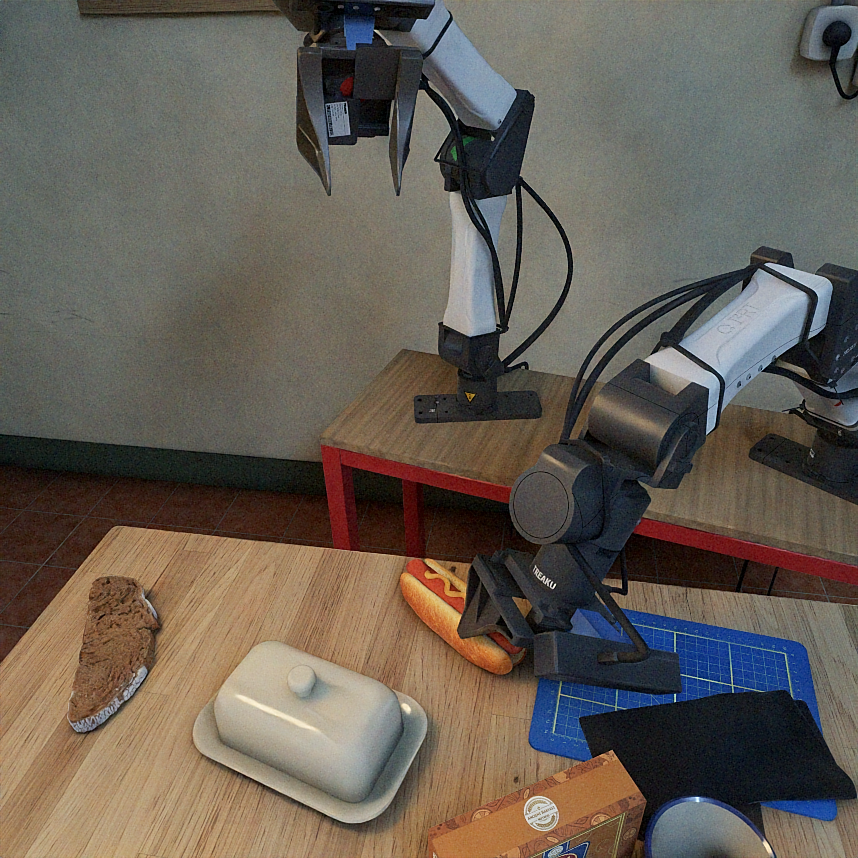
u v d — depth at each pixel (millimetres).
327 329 1810
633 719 618
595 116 1433
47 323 1956
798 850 529
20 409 2148
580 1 1331
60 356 2010
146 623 710
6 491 2169
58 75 1579
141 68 1539
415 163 1546
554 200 1537
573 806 432
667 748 593
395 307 1743
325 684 589
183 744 613
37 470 2256
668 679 538
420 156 1536
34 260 1852
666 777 568
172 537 836
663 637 693
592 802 434
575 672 496
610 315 1656
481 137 937
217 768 594
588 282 1623
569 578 572
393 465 1056
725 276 629
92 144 1652
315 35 693
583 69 1391
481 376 1064
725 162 1437
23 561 1909
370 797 563
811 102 1354
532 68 1406
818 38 1258
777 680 649
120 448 2154
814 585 1768
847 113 1353
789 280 609
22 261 1861
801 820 547
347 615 730
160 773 592
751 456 1004
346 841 542
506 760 594
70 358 2008
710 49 1336
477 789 574
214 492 2140
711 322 601
